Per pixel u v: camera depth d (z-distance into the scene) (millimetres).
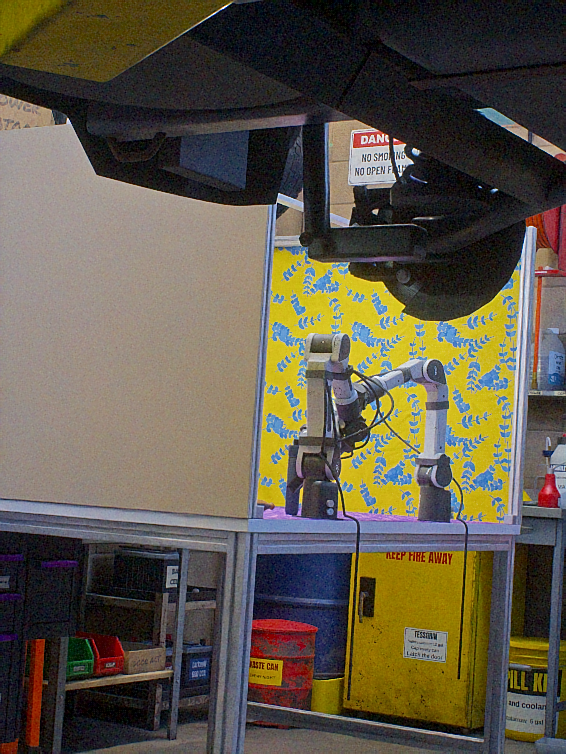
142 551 5538
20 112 4649
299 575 6001
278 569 6029
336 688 5915
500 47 1337
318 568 6004
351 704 5890
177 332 3179
